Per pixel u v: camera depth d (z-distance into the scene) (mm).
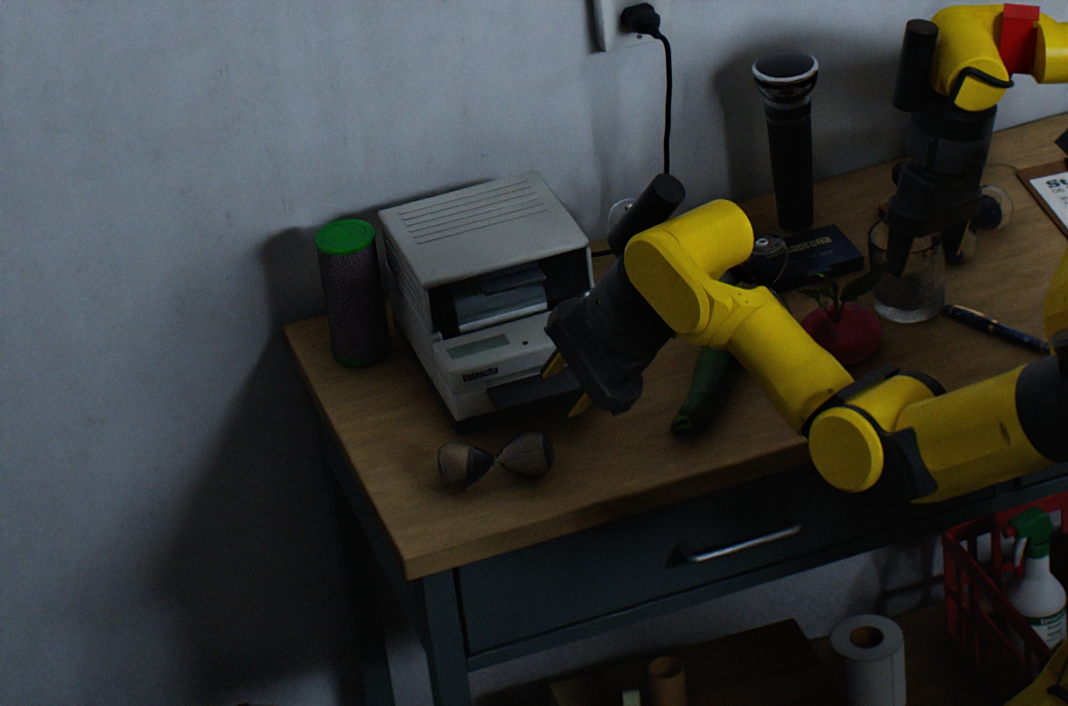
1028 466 2468
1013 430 2449
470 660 3012
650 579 3036
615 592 3028
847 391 2590
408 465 3049
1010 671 3641
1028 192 3397
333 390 3192
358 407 3157
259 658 3525
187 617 3467
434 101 3288
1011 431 2451
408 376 3200
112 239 3231
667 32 3310
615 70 3346
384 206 3323
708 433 3039
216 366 3339
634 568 3023
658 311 2694
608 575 3016
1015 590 3576
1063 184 3395
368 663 3504
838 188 3455
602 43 3298
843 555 3114
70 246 3218
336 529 3426
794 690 3424
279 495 3438
